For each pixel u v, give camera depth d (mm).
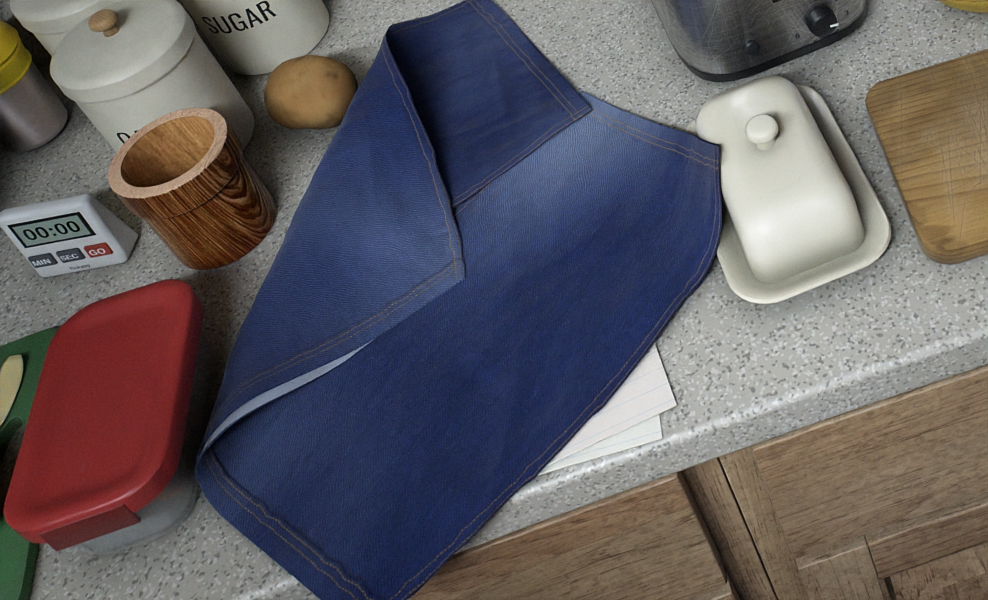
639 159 1029
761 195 902
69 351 936
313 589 834
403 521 851
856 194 951
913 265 908
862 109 1024
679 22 1043
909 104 993
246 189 1041
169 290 952
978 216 904
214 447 912
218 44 1200
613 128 1063
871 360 862
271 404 941
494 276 979
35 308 1066
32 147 1204
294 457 905
